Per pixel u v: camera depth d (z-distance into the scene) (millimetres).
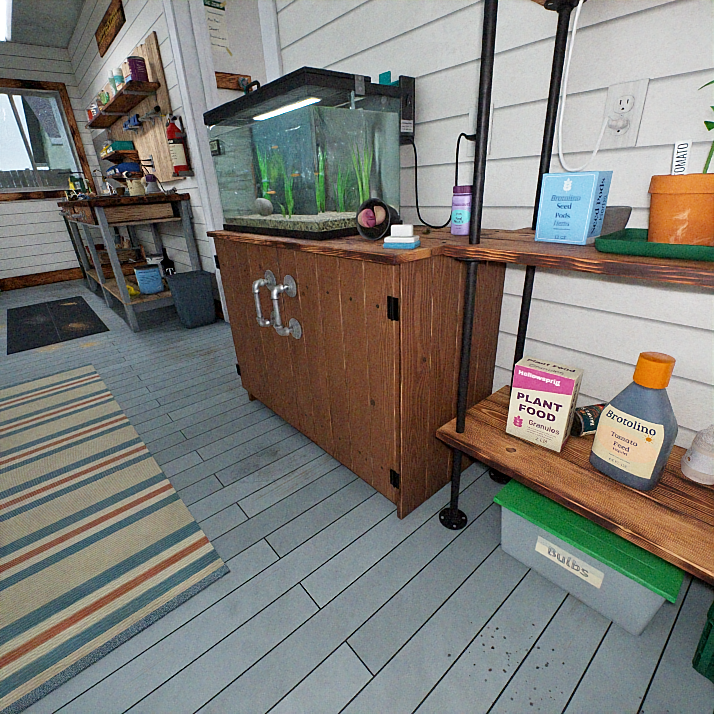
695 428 833
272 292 1070
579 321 951
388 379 897
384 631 814
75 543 1058
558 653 757
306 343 1142
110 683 748
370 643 794
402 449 980
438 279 873
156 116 2552
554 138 868
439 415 1049
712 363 776
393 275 781
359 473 1140
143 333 2685
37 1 3070
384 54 1136
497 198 1013
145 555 1013
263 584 927
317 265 973
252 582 933
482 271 981
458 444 914
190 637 822
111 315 3146
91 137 4405
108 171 3470
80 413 1710
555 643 774
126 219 2560
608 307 892
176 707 708
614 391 939
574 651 758
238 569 967
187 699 719
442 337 950
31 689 740
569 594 864
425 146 1129
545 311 1009
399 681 729
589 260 579
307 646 795
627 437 726
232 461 1358
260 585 925
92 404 1780
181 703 714
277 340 1285
